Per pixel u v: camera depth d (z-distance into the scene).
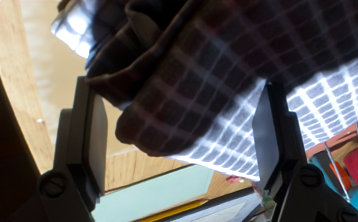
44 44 0.127
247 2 0.097
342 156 0.644
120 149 0.247
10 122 1.023
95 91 0.110
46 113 0.168
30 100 0.153
